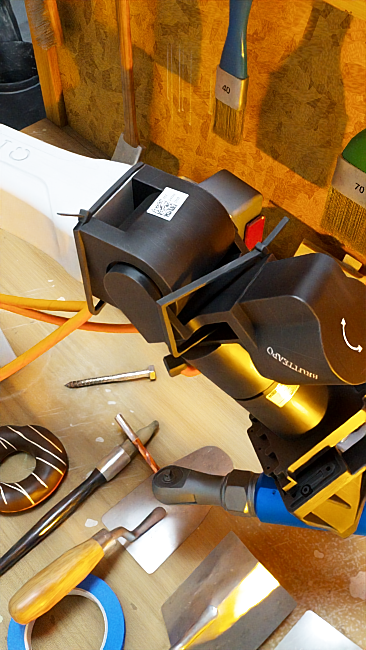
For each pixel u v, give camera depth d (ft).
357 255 2.435
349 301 1.073
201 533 2.257
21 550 2.174
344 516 1.486
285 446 1.398
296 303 1.016
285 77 2.203
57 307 1.321
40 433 2.365
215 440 2.476
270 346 1.103
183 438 2.480
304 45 2.064
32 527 2.221
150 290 1.112
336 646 1.926
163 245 1.107
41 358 2.699
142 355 2.713
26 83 6.967
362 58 1.926
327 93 2.103
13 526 2.266
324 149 2.255
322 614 2.099
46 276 2.976
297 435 1.365
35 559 2.198
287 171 2.468
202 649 1.927
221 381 1.268
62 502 2.263
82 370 2.665
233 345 1.201
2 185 1.227
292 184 2.489
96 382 2.601
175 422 2.522
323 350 1.018
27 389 2.607
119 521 2.277
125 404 2.569
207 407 2.564
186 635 1.886
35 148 1.264
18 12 9.443
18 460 2.419
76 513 2.297
